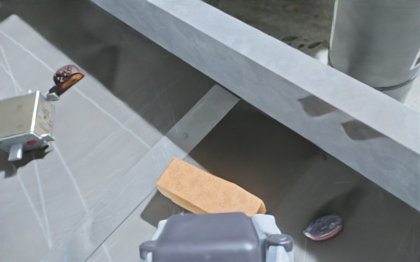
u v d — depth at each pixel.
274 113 0.302
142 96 0.355
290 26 1.290
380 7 0.554
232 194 0.260
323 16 1.280
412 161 0.211
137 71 0.372
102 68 0.385
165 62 0.370
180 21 0.297
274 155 0.295
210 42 0.287
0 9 0.478
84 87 0.377
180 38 0.326
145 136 0.331
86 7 0.441
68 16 0.440
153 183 0.305
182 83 0.352
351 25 0.626
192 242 0.072
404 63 0.655
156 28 0.351
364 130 0.223
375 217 0.256
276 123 0.309
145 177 0.309
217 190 0.264
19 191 0.331
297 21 1.294
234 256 0.070
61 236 0.300
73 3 0.450
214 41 0.280
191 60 0.349
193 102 0.338
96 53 0.398
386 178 0.249
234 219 0.086
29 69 0.409
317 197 0.271
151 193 0.302
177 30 0.317
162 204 0.295
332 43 0.732
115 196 0.307
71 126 0.355
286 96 0.263
